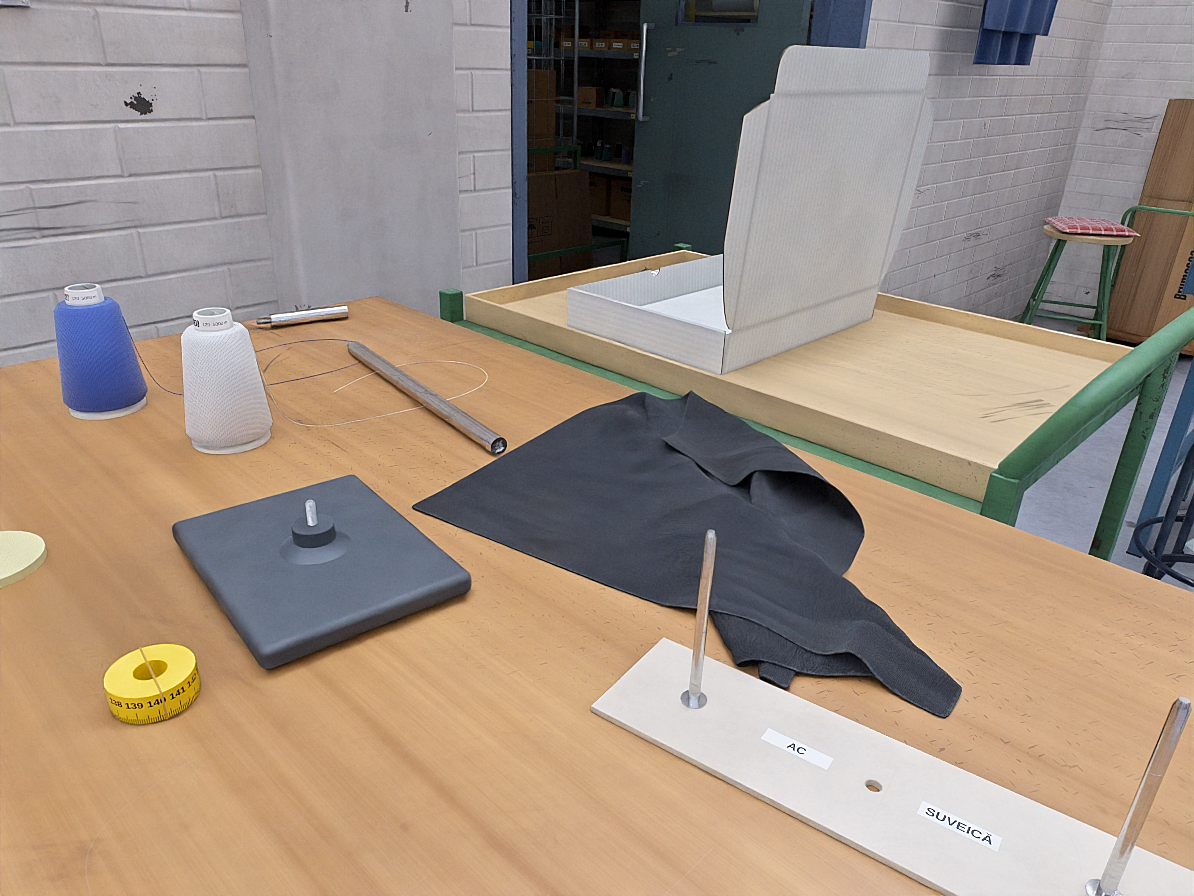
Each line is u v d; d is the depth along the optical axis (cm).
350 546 54.4
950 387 101.5
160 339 95.9
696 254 153.3
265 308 149.2
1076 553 60.0
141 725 42.2
